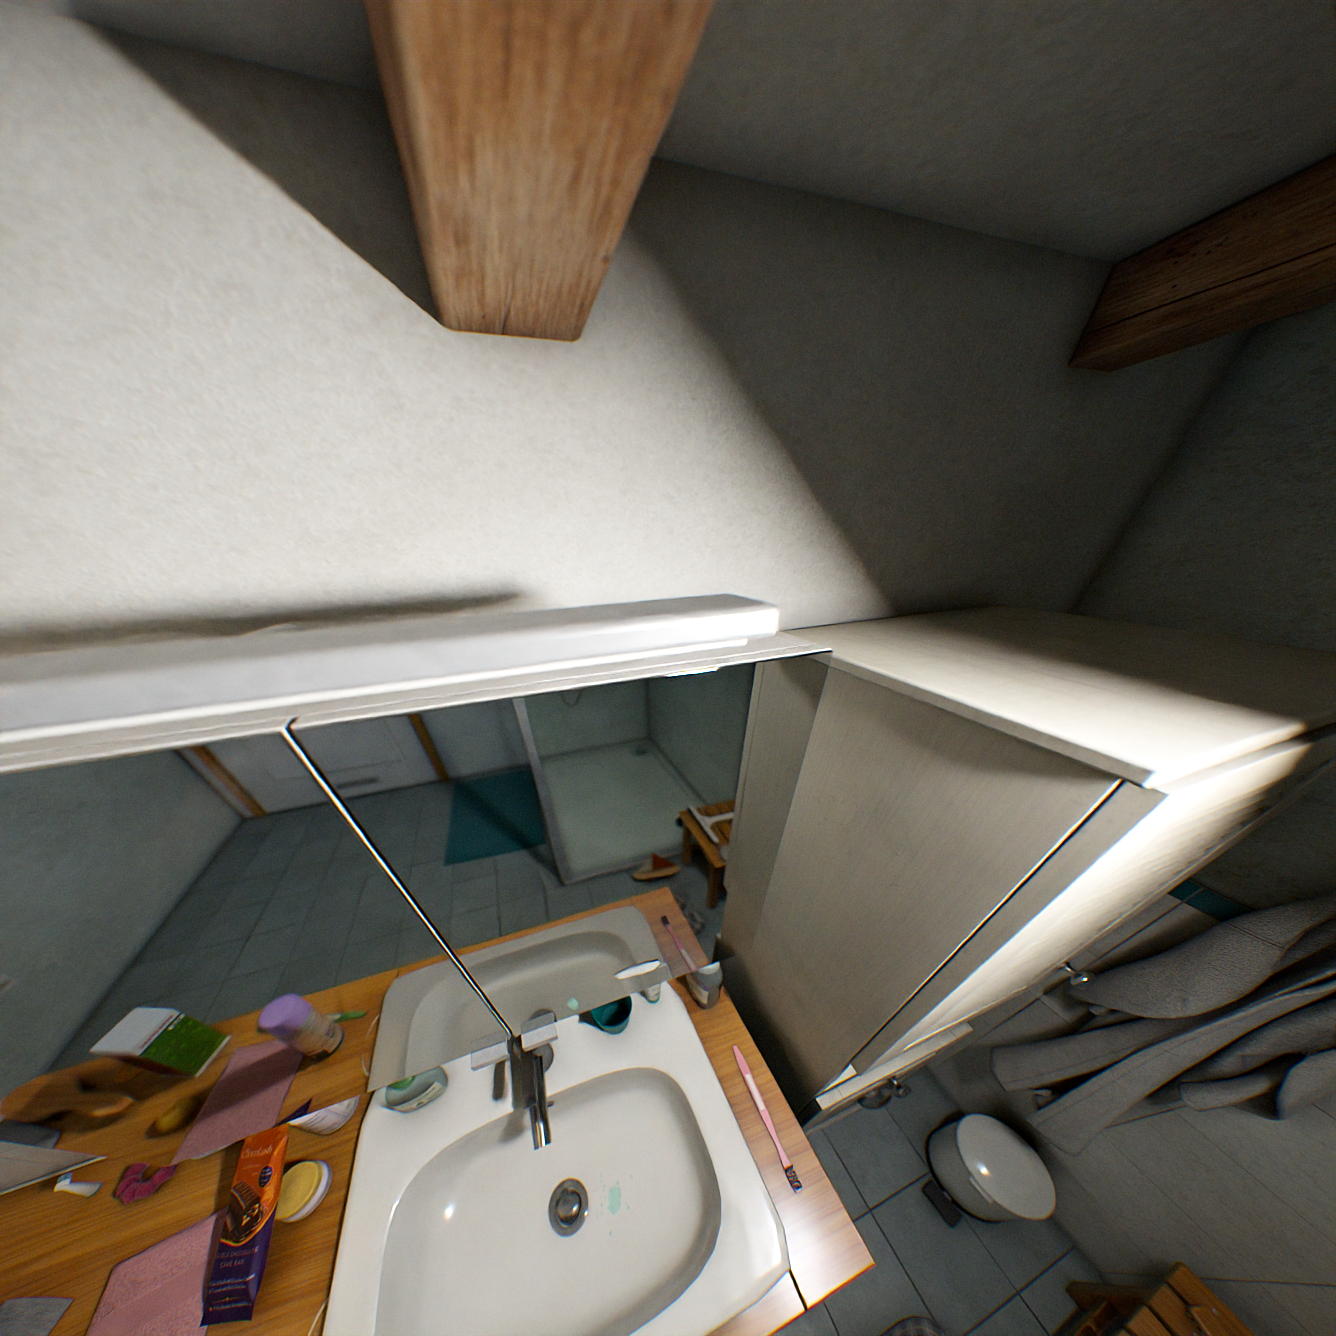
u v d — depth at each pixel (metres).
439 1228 0.605
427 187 0.163
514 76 0.128
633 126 0.145
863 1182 1.033
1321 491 0.444
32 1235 0.561
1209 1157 0.672
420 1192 0.606
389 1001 0.391
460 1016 0.453
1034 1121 0.771
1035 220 0.311
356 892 0.297
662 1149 0.679
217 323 0.226
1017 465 0.458
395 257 0.233
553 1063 0.711
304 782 0.235
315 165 0.208
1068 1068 0.711
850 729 0.402
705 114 0.222
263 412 0.251
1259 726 0.237
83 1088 0.321
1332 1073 0.461
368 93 0.202
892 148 0.248
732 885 0.486
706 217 0.265
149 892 0.243
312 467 0.272
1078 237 0.331
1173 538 0.547
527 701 0.253
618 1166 0.666
